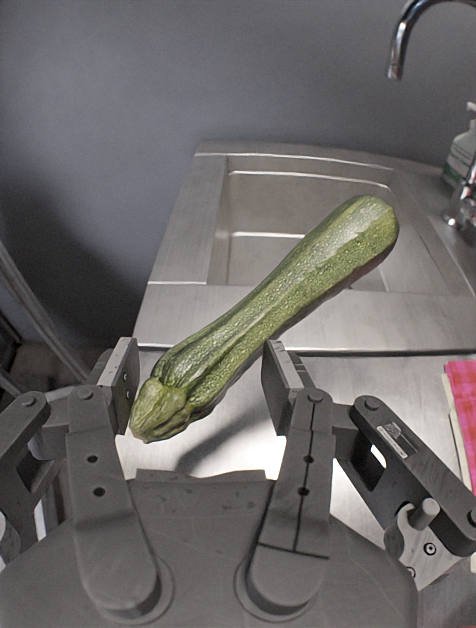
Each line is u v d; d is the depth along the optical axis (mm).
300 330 282
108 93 502
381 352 266
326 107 516
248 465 206
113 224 787
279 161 553
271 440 218
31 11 321
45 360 1282
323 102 508
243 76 481
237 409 235
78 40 398
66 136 572
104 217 767
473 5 152
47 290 1023
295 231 688
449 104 445
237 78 485
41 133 556
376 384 243
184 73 478
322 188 592
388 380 244
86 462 53
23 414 67
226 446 216
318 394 87
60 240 831
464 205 359
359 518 174
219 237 446
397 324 283
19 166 619
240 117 553
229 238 682
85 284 988
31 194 693
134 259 890
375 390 239
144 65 460
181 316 296
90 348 1328
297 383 97
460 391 225
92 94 499
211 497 55
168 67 467
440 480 54
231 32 410
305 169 562
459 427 204
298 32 399
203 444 217
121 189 699
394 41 224
